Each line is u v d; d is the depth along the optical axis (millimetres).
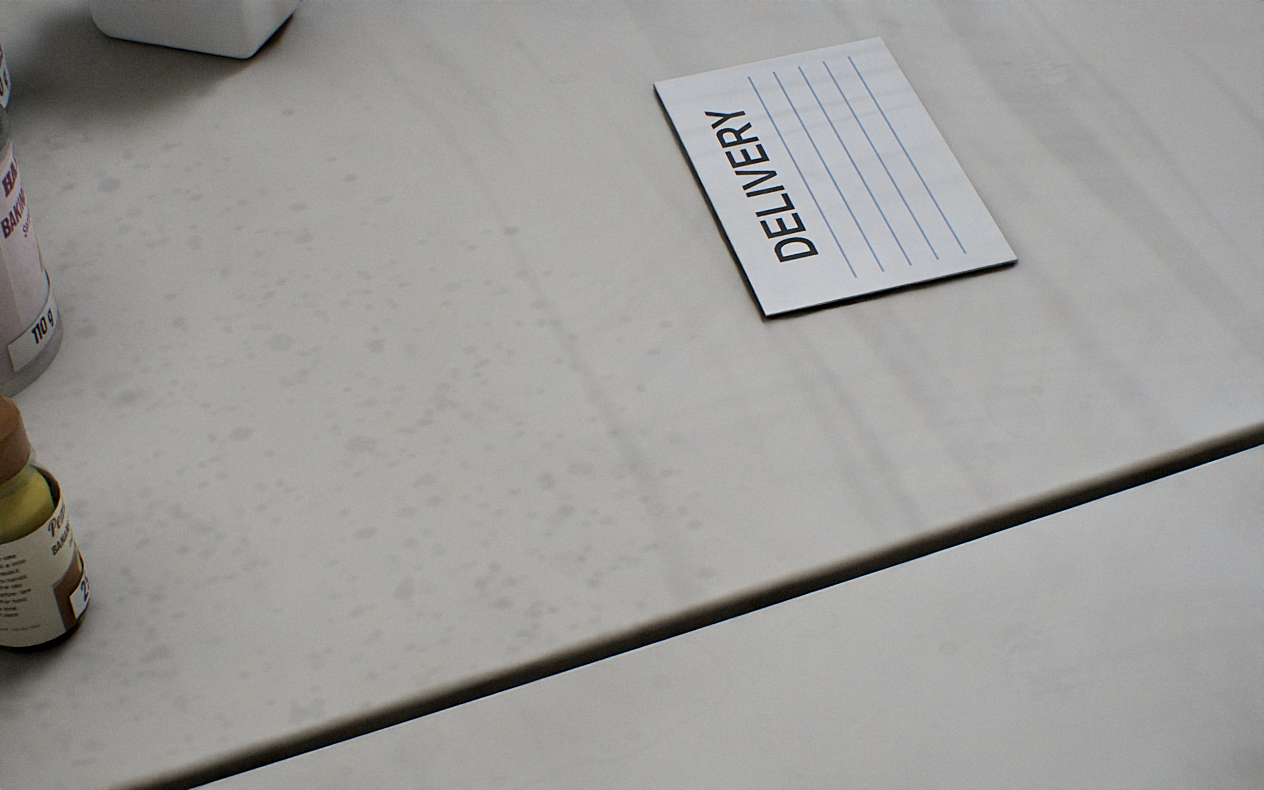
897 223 821
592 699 687
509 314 807
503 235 837
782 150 855
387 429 773
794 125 864
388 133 885
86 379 802
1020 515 729
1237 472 729
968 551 715
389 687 696
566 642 703
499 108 890
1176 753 656
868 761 663
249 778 676
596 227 836
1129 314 784
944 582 708
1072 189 831
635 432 763
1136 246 807
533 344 796
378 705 692
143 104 911
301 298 822
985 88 876
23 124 909
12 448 680
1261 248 802
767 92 880
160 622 721
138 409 789
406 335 804
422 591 722
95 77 927
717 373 779
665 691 687
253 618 719
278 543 740
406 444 767
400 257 833
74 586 711
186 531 747
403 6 943
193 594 728
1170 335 775
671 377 779
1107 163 840
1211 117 854
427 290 820
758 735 673
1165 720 664
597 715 683
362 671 701
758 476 745
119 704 699
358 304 817
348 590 724
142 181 877
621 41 914
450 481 754
